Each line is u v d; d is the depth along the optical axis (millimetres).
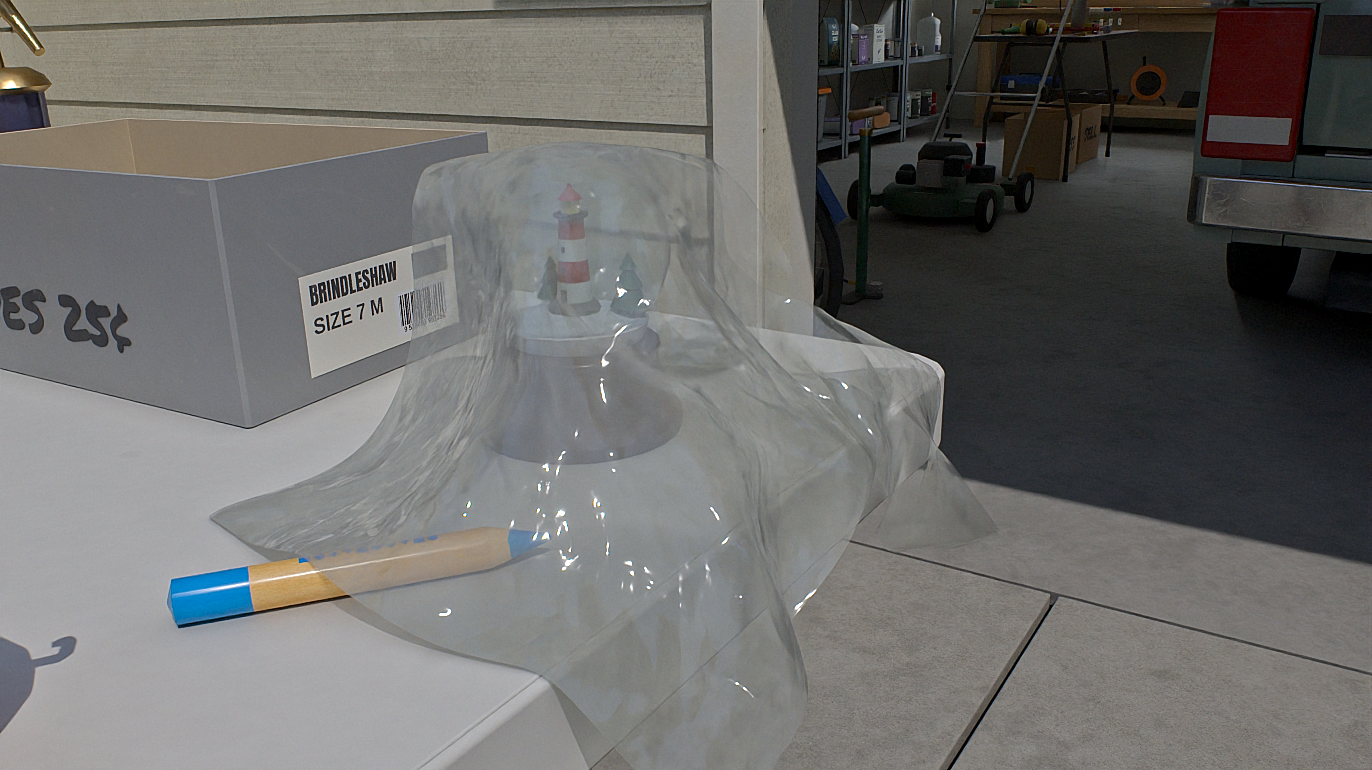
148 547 392
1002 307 3431
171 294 501
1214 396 2633
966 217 4852
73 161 743
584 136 2053
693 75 1884
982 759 1393
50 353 567
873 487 503
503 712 299
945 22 8714
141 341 523
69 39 2912
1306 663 1570
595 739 338
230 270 480
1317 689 1510
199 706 301
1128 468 2243
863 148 3431
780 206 1931
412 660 321
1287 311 3327
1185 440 2377
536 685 311
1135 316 3306
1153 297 3511
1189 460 2274
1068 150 5686
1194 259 4007
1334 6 2352
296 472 454
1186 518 2022
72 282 538
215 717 296
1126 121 8179
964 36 8663
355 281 546
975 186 4804
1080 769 1369
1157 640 1640
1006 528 2002
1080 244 4283
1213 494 2116
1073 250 4183
